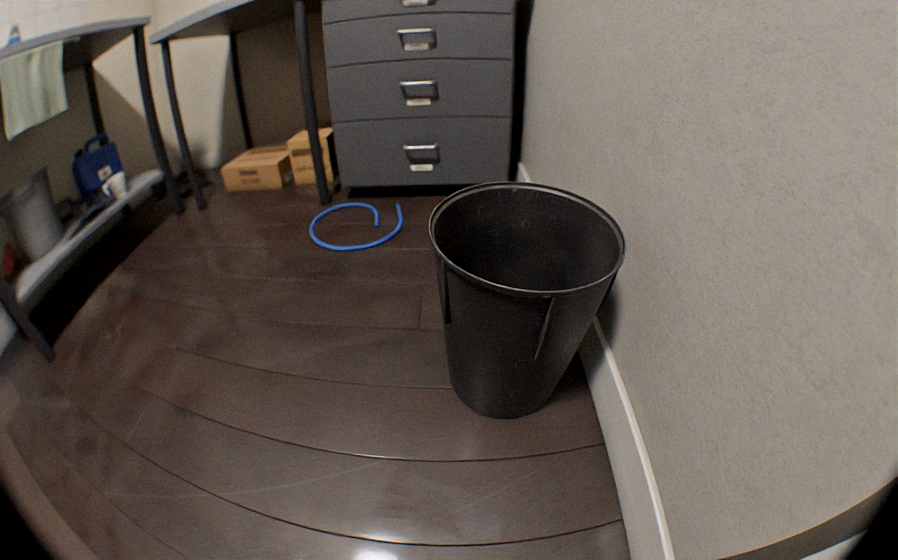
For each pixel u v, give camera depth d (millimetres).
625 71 386
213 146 1558
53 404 242
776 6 107
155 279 721
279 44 1288
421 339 612
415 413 471
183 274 754
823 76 87
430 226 370
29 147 435
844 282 85
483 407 445
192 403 419
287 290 726
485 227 497
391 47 850
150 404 383
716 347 219
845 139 80
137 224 1033
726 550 94
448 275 335
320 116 1507
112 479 205
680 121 281
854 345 66
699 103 243
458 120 974
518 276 549
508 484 357
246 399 457
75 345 422
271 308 670
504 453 403
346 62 869
